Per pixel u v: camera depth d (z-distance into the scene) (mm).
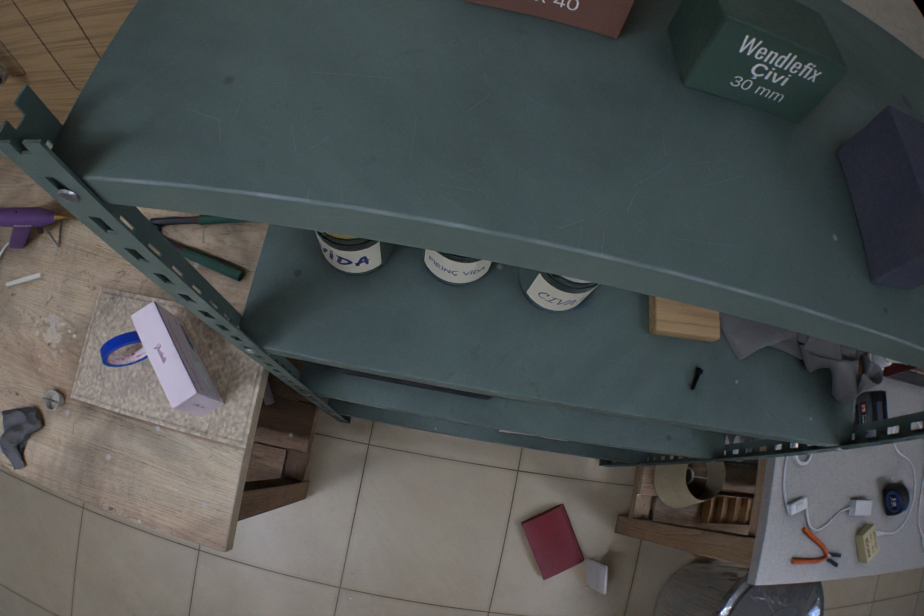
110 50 254
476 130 233
